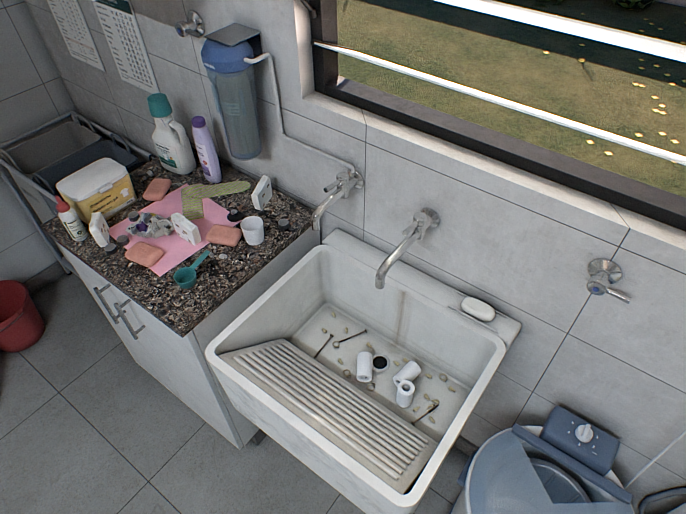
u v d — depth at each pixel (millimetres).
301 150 1327
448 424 1267
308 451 1089
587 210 911
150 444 1847
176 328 1144
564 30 861
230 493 1725
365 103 1149
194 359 1284
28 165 2028
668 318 942
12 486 1742
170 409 1944
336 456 975
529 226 1012
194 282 1227
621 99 3736
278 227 1384
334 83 1195
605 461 1152
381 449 1047
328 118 1185
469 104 3685
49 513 1680
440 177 1080
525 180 974
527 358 1277
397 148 1106
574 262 998
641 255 896
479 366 1253
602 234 919
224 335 1177
